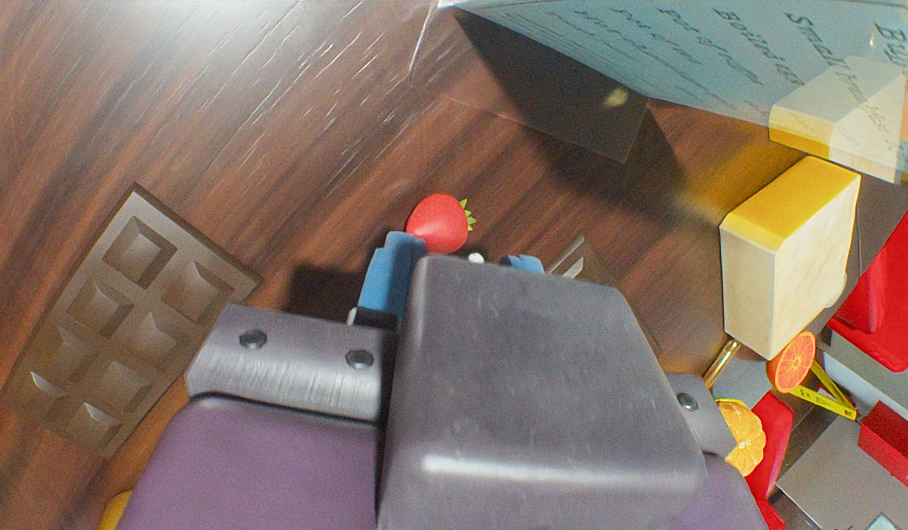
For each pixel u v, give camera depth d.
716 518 0.058
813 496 3.238
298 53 0.145
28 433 0.163
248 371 0.065
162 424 0.190
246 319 0.074
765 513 0.822
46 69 0.113
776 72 0.086
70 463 0.179
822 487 3.228
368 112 0.164
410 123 0.172
